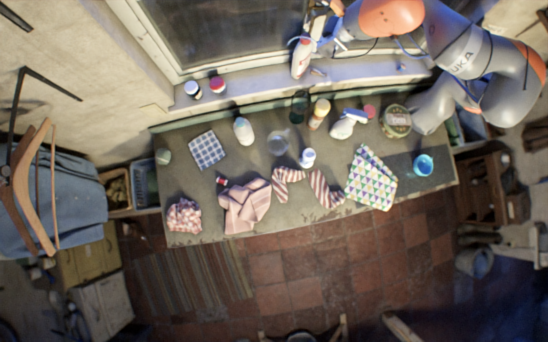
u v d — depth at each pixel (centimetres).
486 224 157.6
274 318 173.9
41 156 71.2
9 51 29.4
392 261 180.7
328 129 104.4
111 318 137.4
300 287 178.2
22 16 24.4
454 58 36.4
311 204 99.5
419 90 108.2
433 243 182.4
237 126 82.0
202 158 101.7
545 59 72.6
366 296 176.3
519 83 32.0
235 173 101.4
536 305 164.5
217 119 105.1
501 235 148.5
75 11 30.5
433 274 177.9
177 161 102.2
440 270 178.3
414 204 188.0
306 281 179.0
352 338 170.1
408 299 174.8
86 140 92.7
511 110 35.3
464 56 34.7
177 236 97.2
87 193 101.0
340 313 173.0
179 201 99.5
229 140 103.6
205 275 179.0
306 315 174.3
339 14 48.1
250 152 102.8
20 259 89.3
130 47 52.1
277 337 171.0
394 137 102.0
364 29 44.5
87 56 44.2
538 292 167.5
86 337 111.4
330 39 53.0
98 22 36.9
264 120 105.0
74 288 117.1
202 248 182.4
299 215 98.8
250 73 87.1
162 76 75.1
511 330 161.7
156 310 173.1
